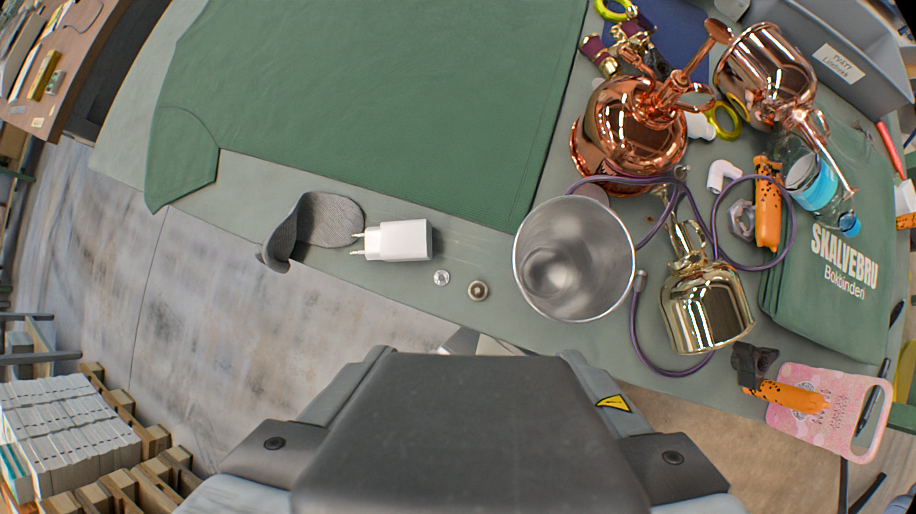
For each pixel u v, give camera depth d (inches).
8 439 23.16
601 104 10.42
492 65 14.22
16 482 18.53
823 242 10.29
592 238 10.37
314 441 2.36
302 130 15.02
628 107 9.83
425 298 13.71
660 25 13.52
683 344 10.24
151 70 17.92
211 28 17.14
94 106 20.95
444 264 13.75
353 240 14.10
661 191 10.93
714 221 12.24
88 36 16.61
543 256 13.23
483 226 13.72
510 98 13.96
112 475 31.64
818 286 10.21
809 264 10.37
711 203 12.63
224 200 15.42
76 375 45.15
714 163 12.42
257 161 15.38
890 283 9.13
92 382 46.24
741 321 8.91
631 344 12.55
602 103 10.39
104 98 21.70
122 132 17.60
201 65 16.75
